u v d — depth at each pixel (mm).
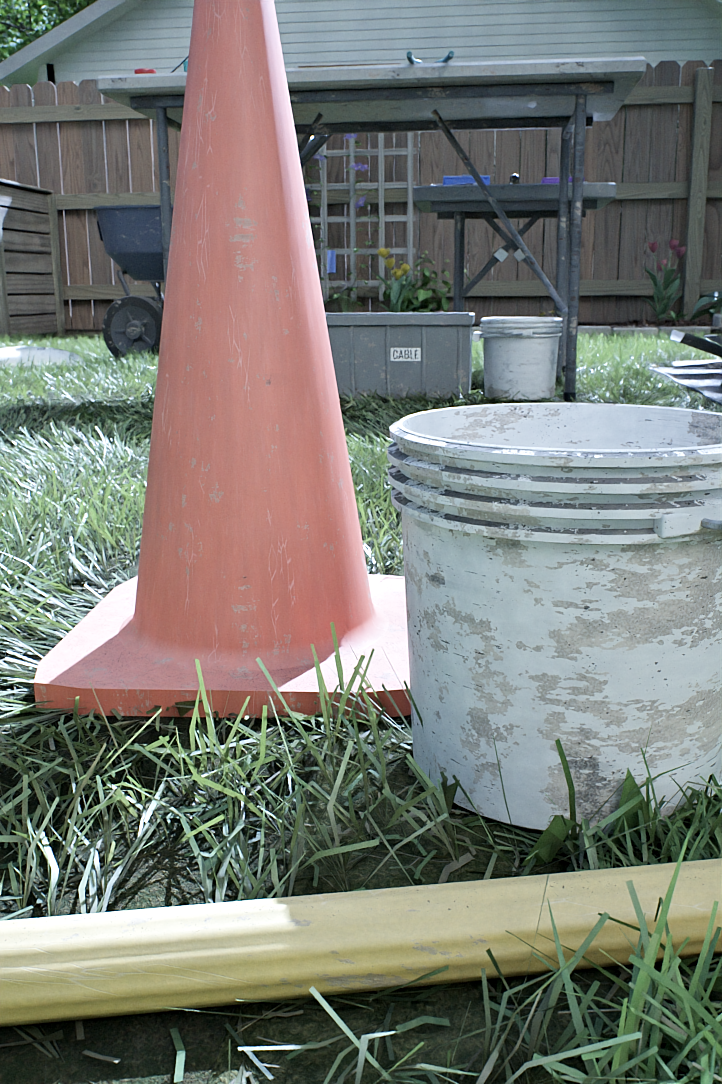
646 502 439
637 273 5887
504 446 445
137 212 3572
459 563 476
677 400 2389
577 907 381
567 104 2479
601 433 608
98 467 1413
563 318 2790
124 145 6069
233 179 637
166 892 446
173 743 594
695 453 435
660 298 5595
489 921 375
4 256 5462
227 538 658
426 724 526
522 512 442
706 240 5797
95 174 6131
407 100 2278
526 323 2353
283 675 648
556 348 2417
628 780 472
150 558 693
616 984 382
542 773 480
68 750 568
